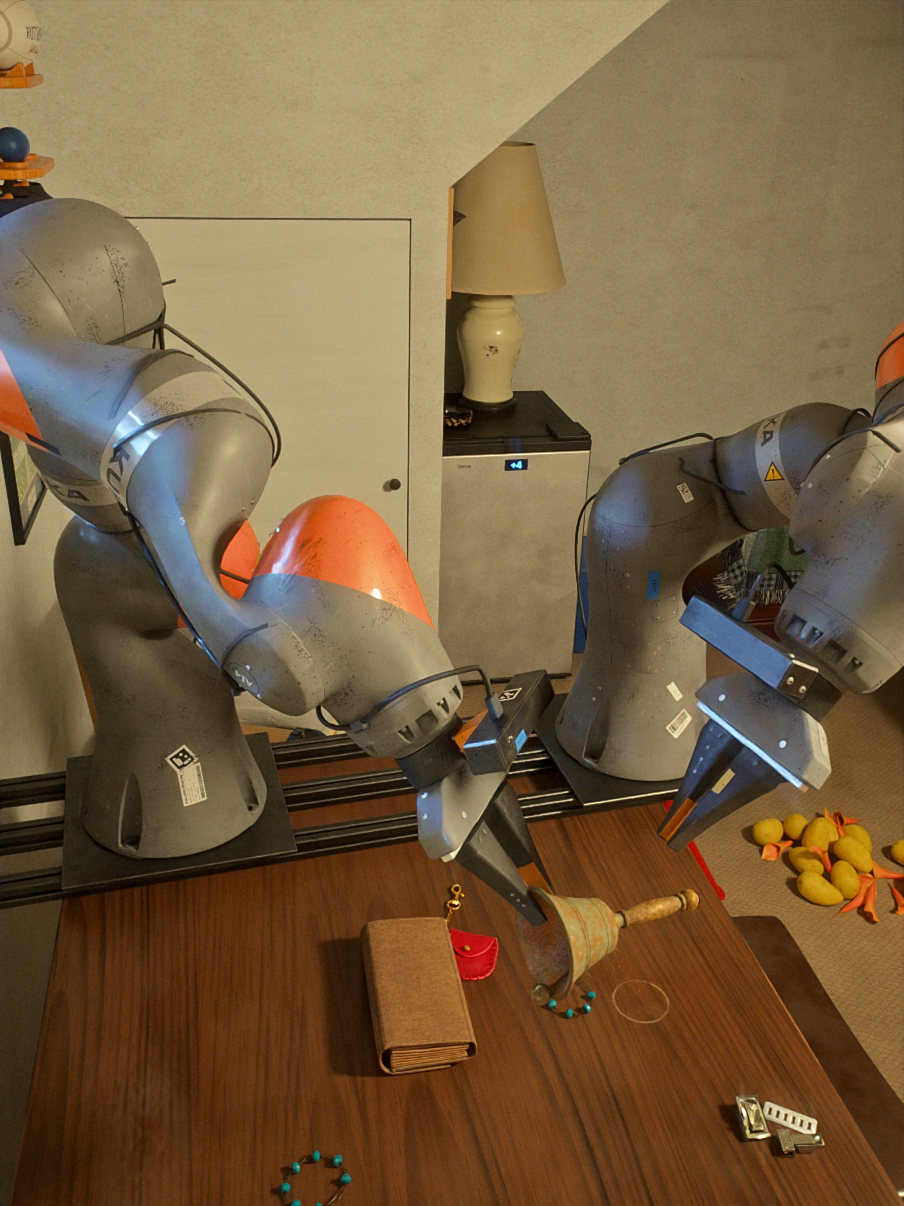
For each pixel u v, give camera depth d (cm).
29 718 212.2
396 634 84.9
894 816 303.2
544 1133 110.8
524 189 311.5
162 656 137.5
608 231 363.4
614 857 148.6
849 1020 238.8
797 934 261.4
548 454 323.2
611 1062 118.7
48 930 218.6
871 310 394.1
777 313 387.6
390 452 281.8
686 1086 116.3
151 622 131.3
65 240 94.0
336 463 280.3
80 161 239.3
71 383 89.1
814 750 85.2
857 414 130.9
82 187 241.6
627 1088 115.8
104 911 137.0
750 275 379.6
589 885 143.5
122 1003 124.2
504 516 329.2
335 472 281.3
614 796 154.7
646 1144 110.1
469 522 327.9
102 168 240.7
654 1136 110.9
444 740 88.2
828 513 86.4
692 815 90.3
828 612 86.2
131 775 138.6
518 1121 111.9
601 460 399.1
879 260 386.4
